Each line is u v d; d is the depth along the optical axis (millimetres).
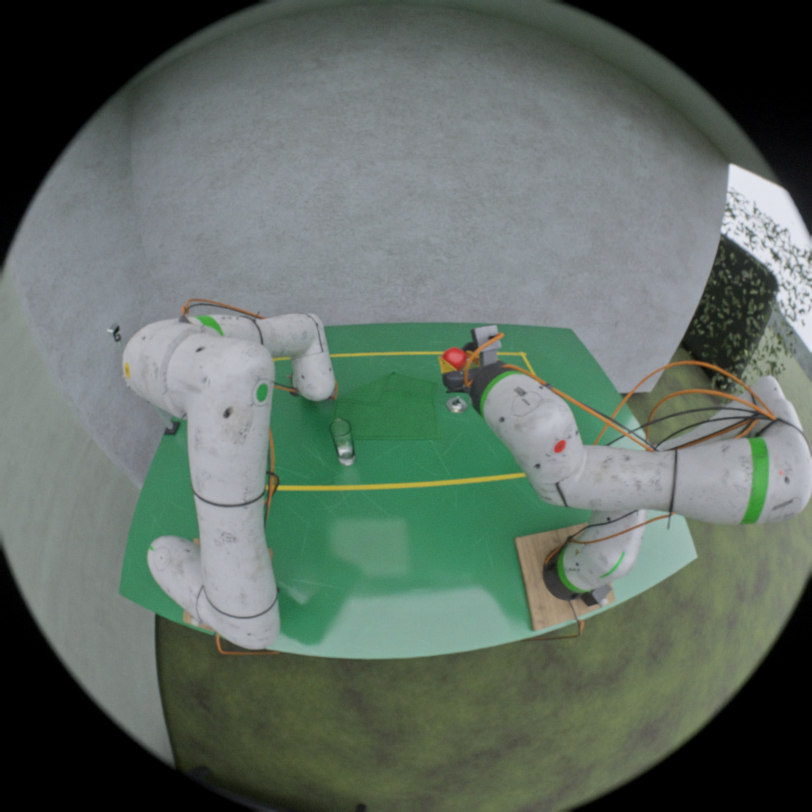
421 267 1333
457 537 700
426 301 1475
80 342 610
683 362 339
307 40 367
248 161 813
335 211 1081
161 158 610
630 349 1819
